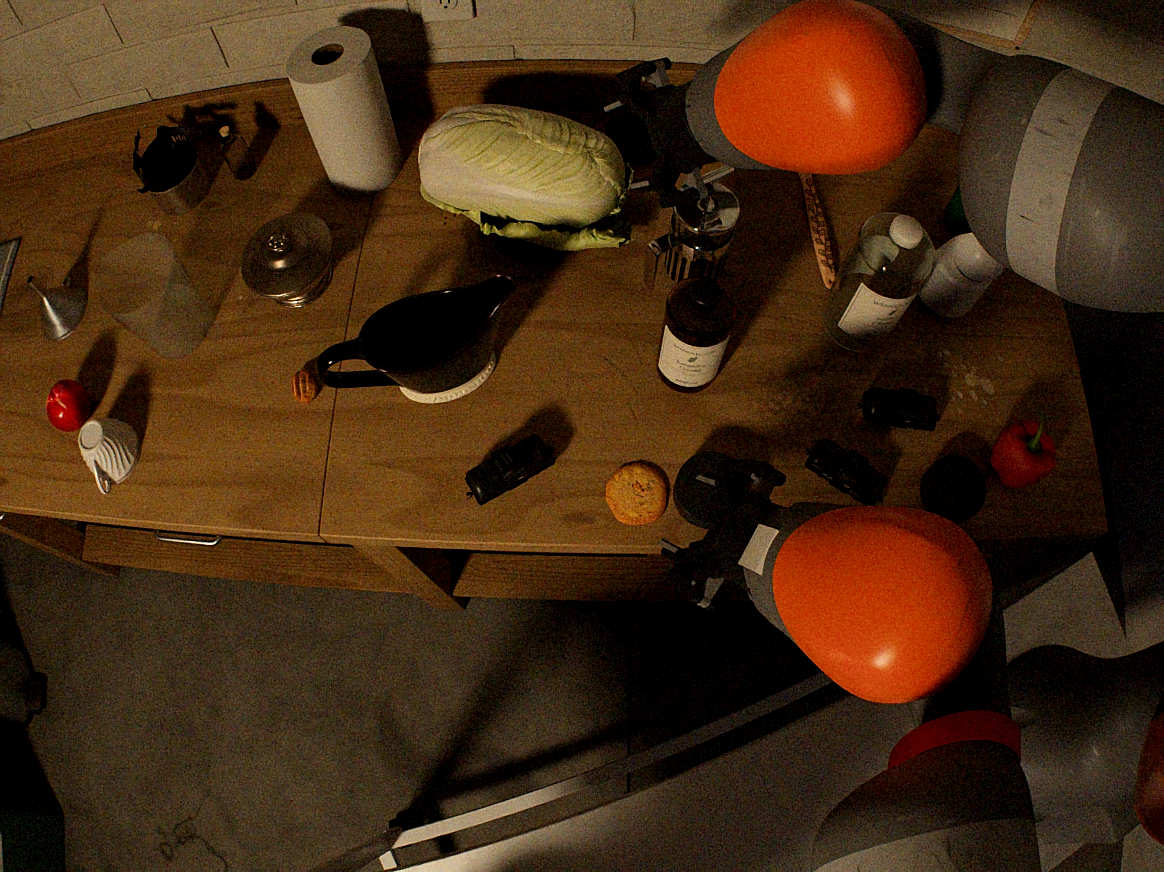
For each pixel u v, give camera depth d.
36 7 0.750
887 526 0.438
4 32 0.772
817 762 0.793
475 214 0.933
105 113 0.991
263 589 1.682
